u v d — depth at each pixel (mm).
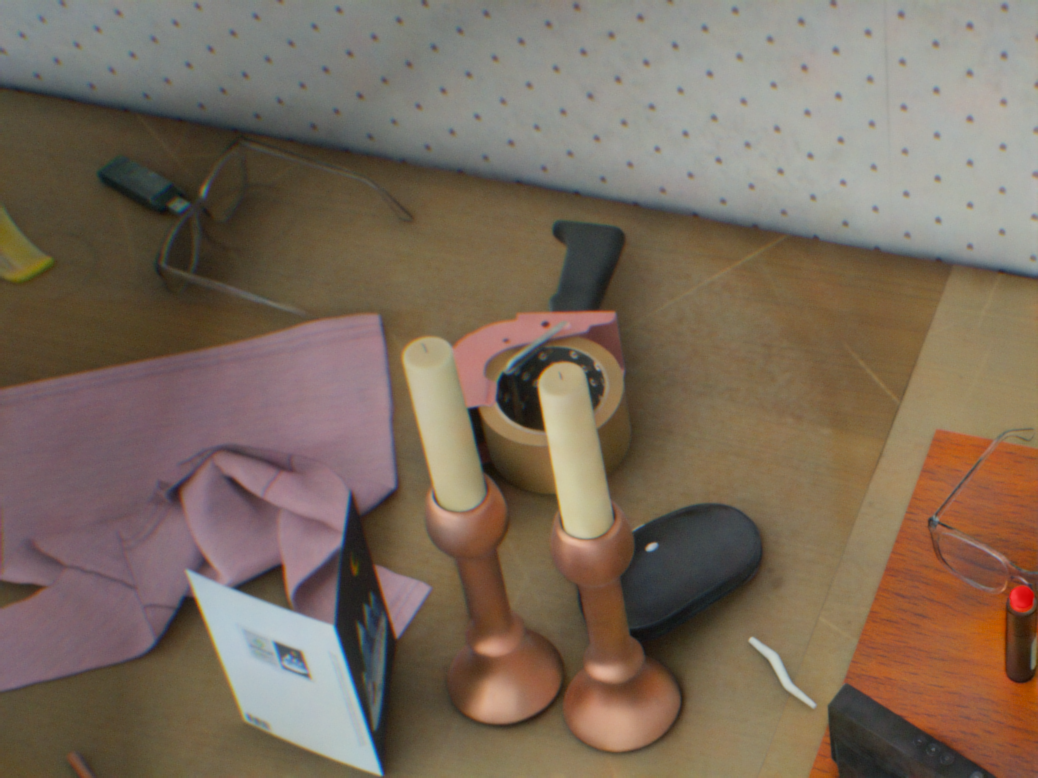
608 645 1481
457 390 1350
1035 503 1641
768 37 1685
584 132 1804
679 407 1706
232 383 1728
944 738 1525
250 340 1750
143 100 1914
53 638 1592
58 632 1595
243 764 1530
